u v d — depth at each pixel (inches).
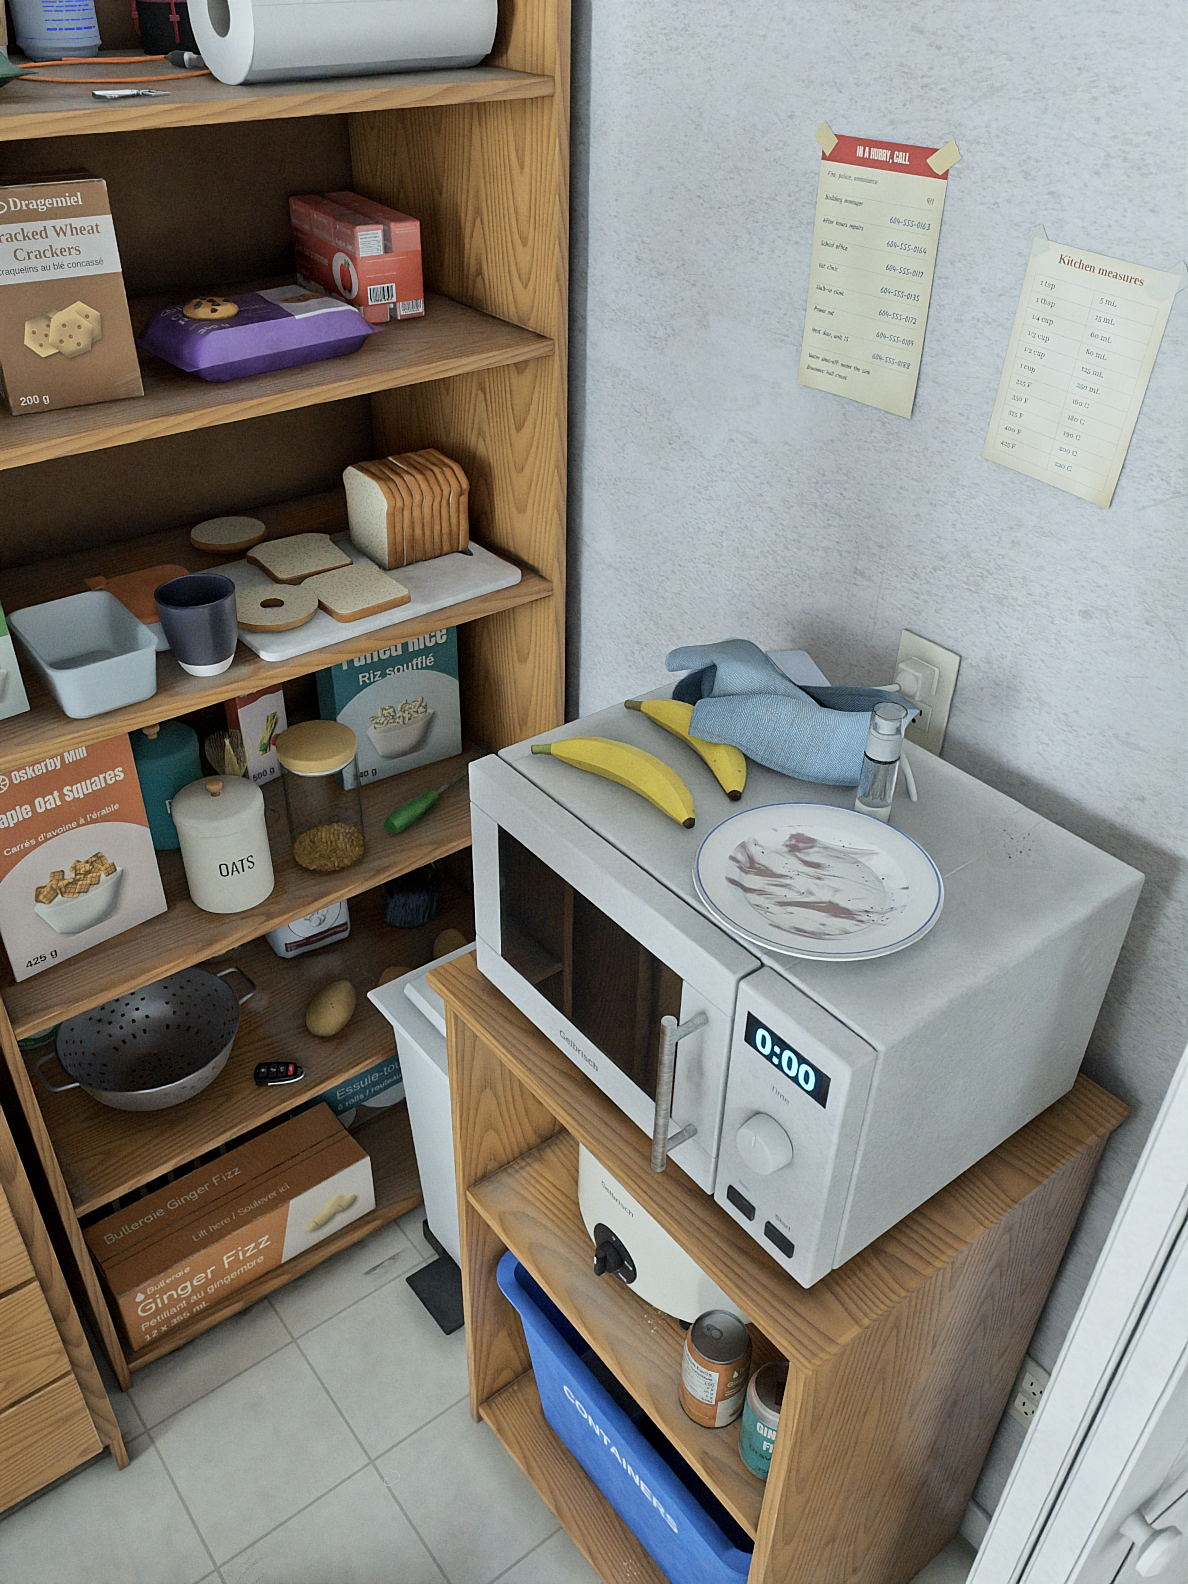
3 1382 58.41
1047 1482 31.03
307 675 78.74
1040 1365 57.97
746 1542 64.98
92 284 47.00
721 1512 66.16
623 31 49.99
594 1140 45.55
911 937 37.47
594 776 45.35
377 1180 82.92
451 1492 68.65
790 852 41.46
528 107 53.17
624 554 61.70
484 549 66.03
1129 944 45.90
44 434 46.36
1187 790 41.88
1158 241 36.50
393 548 62.89
